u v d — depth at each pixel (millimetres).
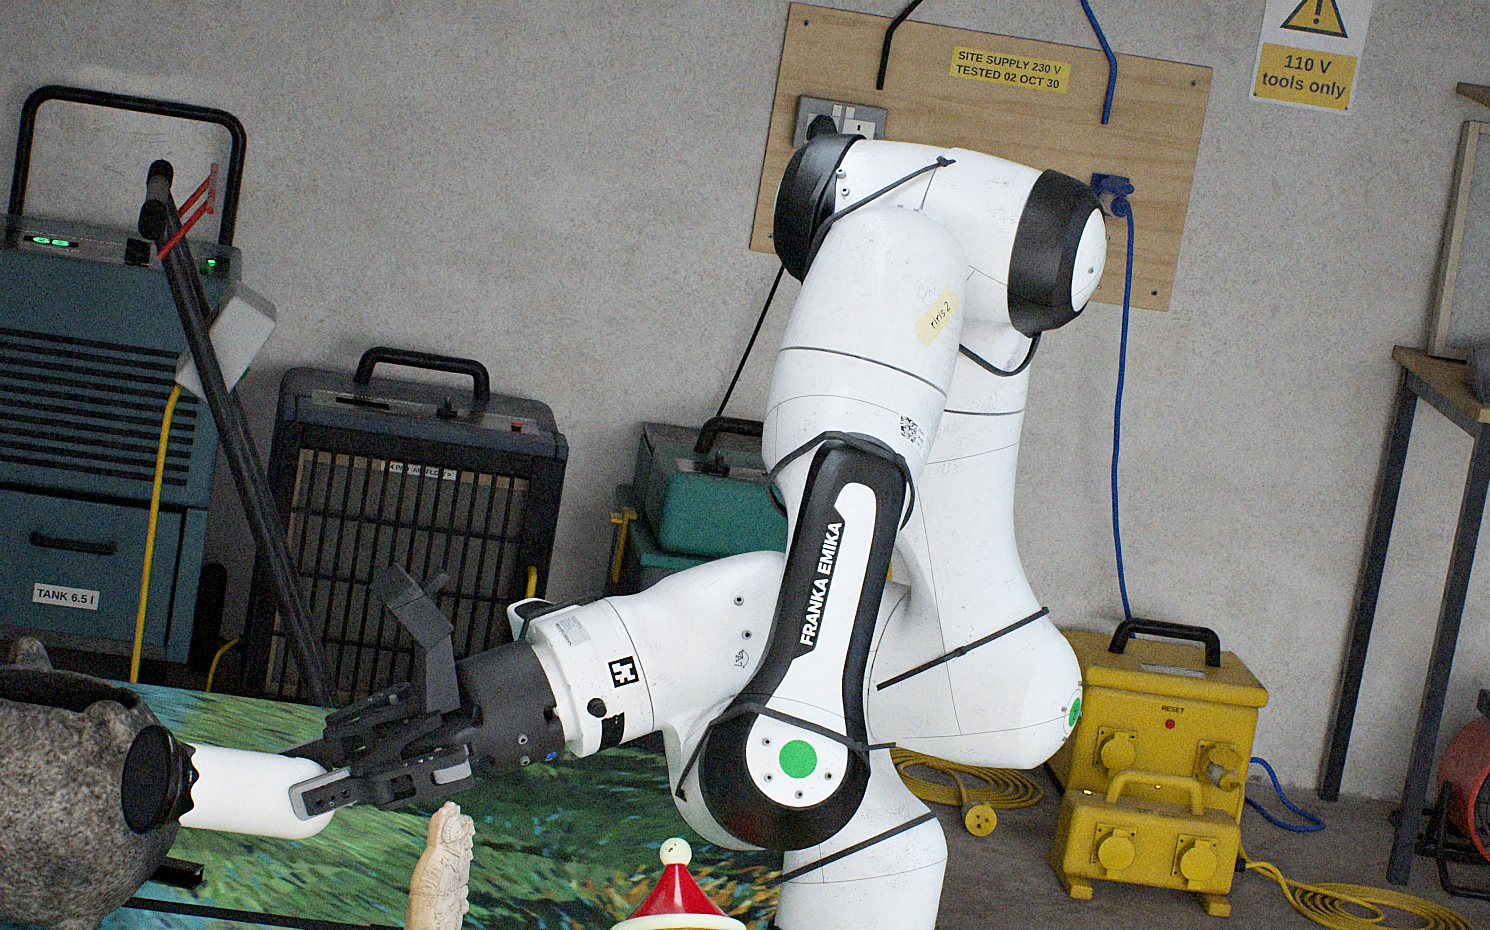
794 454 2684
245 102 7197
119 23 7148
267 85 7195
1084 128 7338
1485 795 7226
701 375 7378
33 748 3069
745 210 7325
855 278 2725
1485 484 7001
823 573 2634
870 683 2963
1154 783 6807
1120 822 6767
